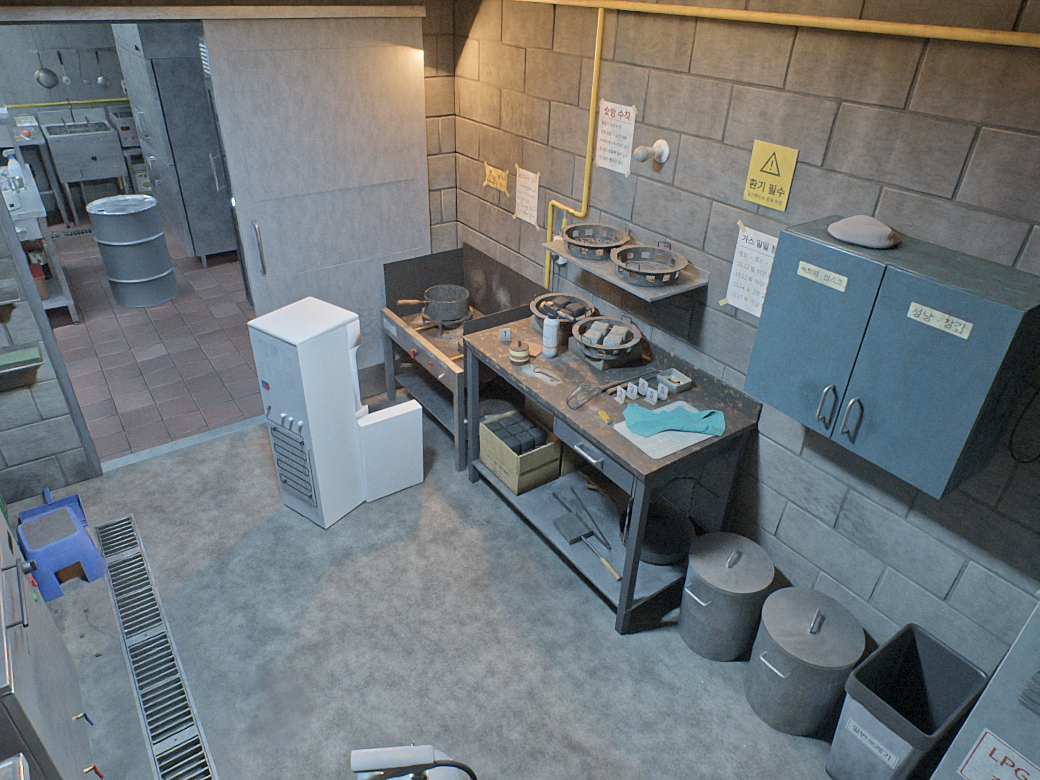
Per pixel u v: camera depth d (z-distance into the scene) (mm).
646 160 2587
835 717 2499
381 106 3477
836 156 2084
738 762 2346
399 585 2971
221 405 4128
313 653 2667
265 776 2261
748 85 2266
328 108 3331
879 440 1927
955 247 1881
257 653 2660
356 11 3193
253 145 3208
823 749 2394
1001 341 1600
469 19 3432
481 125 3609
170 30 5016
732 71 2296
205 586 2936
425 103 3662
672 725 2454
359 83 3364
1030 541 1935
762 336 2158
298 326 2840
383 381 4248
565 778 2283
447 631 2773
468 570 3056
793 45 2102
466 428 3696
